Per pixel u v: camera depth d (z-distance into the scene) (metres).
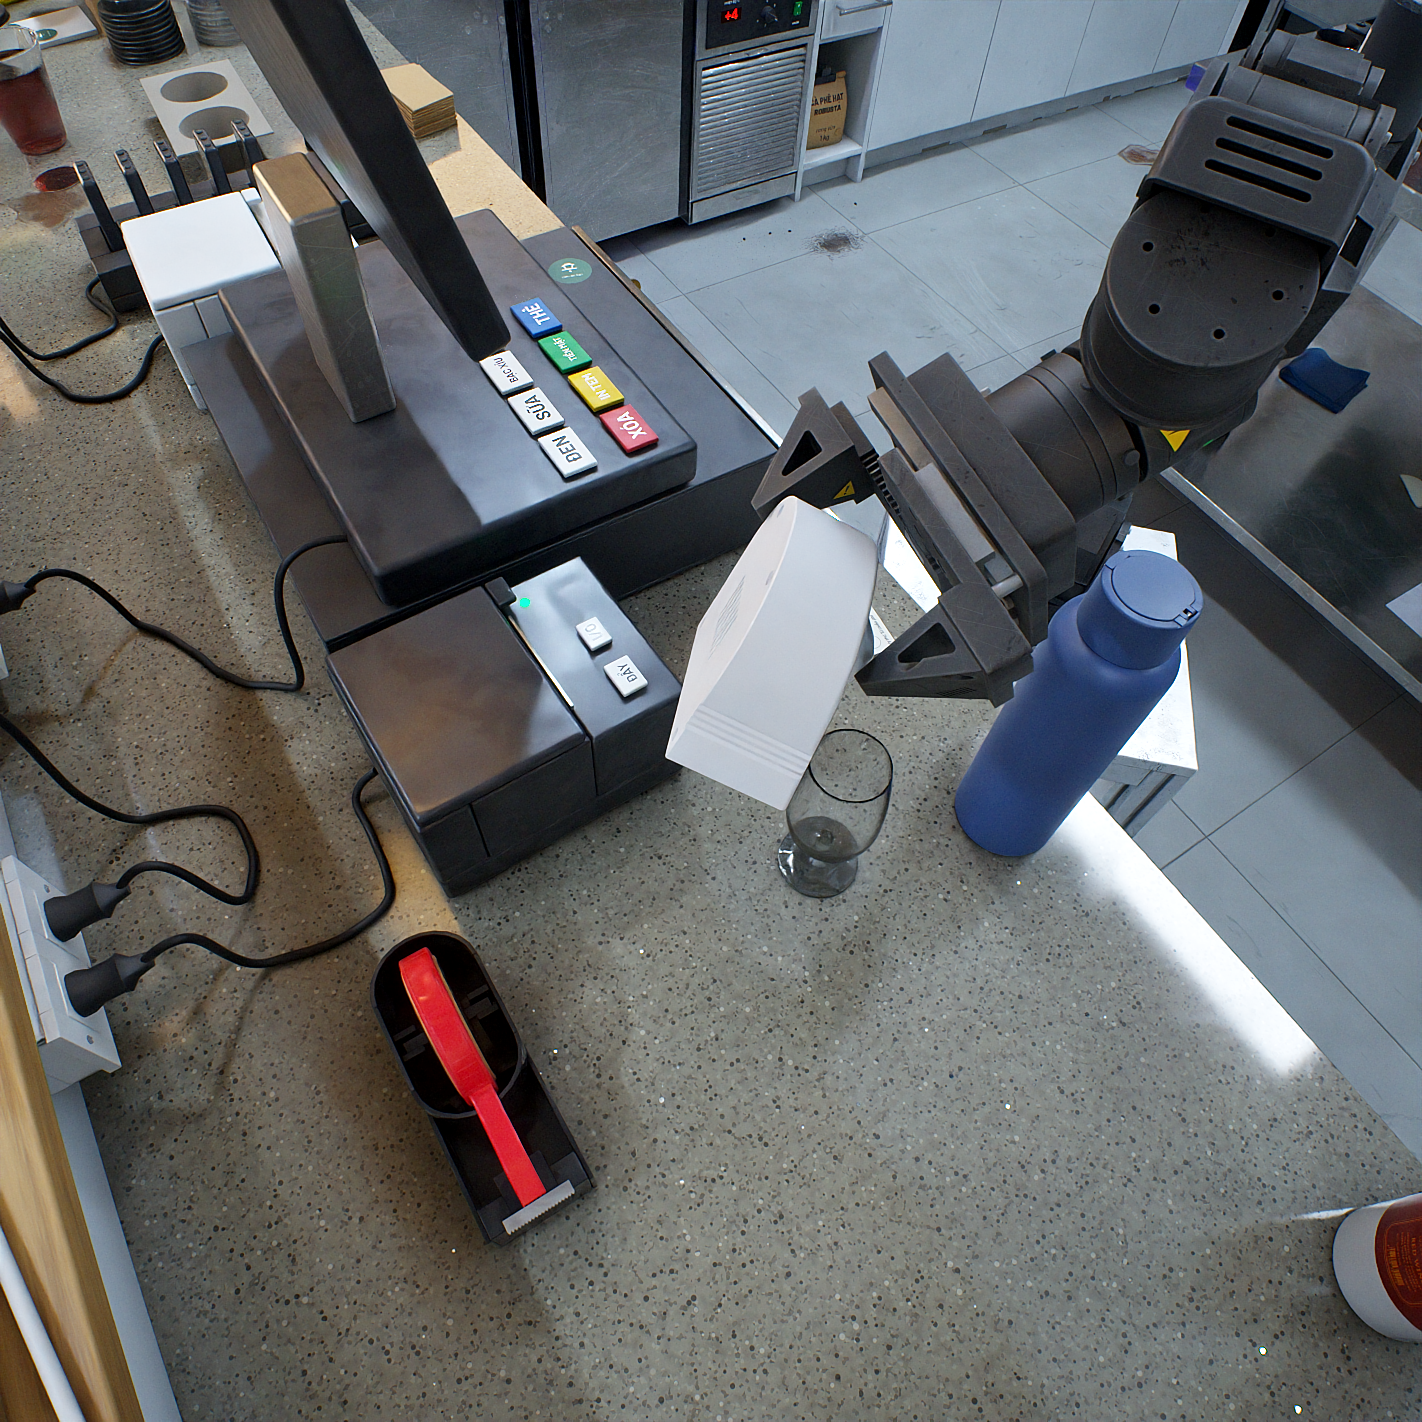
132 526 0.823
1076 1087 0.606
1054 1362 0.524
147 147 1.158
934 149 2.971
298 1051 0.598
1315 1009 1.551
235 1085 0.585
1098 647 0.507
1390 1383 0.521
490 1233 0.503
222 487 0.852
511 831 0.626
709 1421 0.504
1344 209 0.252
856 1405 0.510
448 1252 0.542
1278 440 1.942
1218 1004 0.638
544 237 0.906
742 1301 0.535
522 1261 0.541
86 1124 0.561
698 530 0.782
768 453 0.759
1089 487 0.333
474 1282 0.534
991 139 3.024
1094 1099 0.602
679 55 2.204
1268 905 1.647
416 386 0.723
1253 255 0.264
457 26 1.902
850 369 2.366
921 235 2.703
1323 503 1.848
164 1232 0.539
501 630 0.627
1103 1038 0.623
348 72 0.405
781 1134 0.584
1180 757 0.974
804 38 2.342
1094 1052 0.618
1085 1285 0.545
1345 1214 0.569
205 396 0.770
